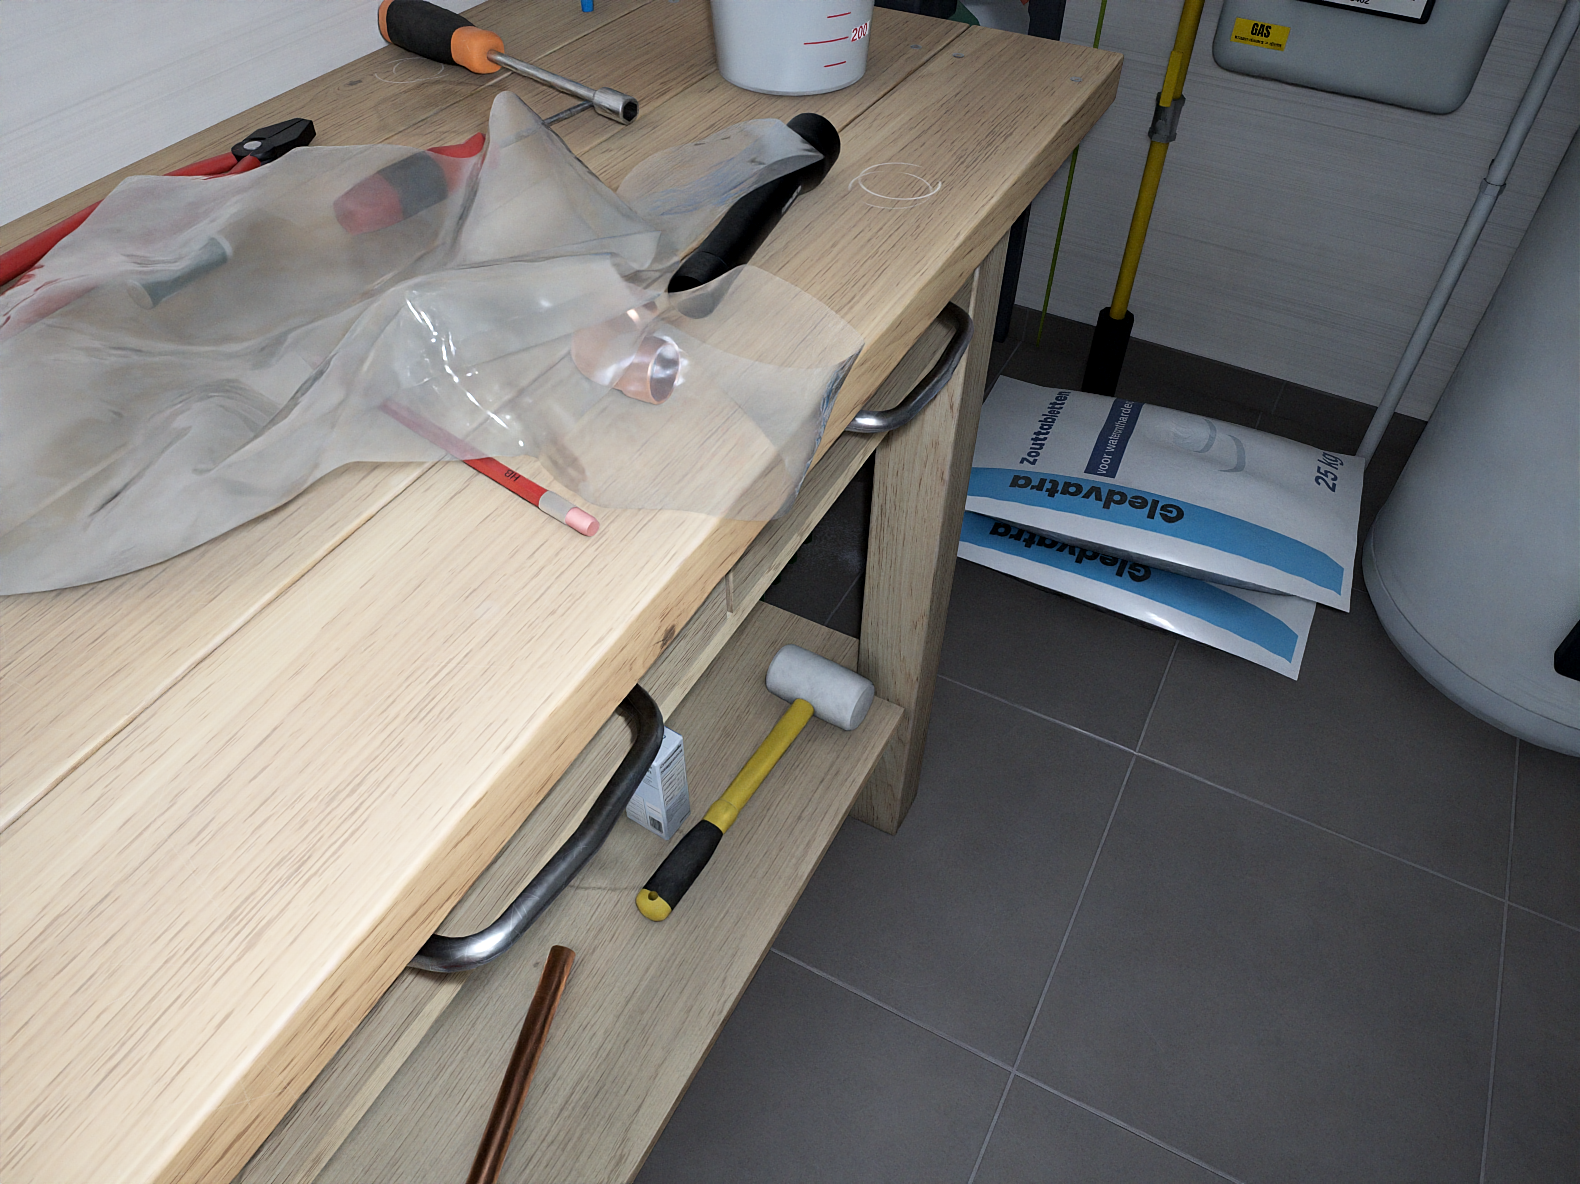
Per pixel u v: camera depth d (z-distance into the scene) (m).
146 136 0.589
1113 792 1.337
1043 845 1.284
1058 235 1.864
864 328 0.462
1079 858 1.272
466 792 0.297
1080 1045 1.116
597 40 0.705
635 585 0.353
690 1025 0.881
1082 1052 1.111
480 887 0.422
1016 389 1.675
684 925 0.943
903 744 1.157
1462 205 1.540
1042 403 1.621
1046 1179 1.025
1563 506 1.193
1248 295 1.782
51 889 0.274
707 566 0.382
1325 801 1.329
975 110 0.629
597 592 0.351
